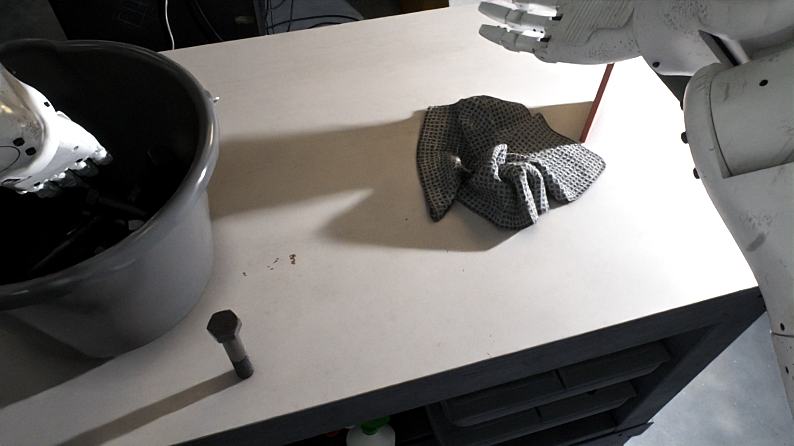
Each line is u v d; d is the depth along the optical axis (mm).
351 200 856
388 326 735
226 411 668
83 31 1935
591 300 763
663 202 864
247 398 677
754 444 1522
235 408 670
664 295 769
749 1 307
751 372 1640
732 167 312
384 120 957
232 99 981
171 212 532
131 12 1906
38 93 438
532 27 505
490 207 844
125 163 787
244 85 1002
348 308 750
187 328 729
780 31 309
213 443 681
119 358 704
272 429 699
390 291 766
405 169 894
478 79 1022
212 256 748
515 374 792
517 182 813
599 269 792
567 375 967
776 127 291
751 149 302
